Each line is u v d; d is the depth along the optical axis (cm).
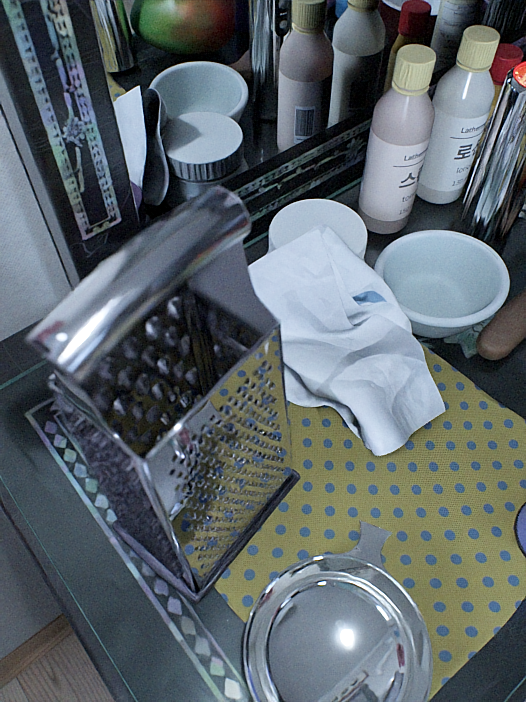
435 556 38.3
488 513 39.9
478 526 39.4
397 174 49.3
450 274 50.2
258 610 33.8
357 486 41.1
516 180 44.4
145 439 35.1
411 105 49.3
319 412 44.4
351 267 42.2
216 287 26.9
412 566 38.0
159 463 22.9
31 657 98.4
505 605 36.6
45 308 51.6
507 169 43.9
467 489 40.9
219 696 34.3
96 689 96.5
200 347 33.3
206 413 24.0
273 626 34.9
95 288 18.8
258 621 34.0
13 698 95.8
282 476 38.0
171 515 26.6
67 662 98.7
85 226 41.8
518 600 36.8
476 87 48.2
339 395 38.7
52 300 51.6
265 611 34.5
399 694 32.9
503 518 39.7
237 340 29.7
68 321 18.4
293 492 40.8
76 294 19.0
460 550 38.6
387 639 34.7
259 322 26.5
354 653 34.7
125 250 19.7
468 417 44.1
